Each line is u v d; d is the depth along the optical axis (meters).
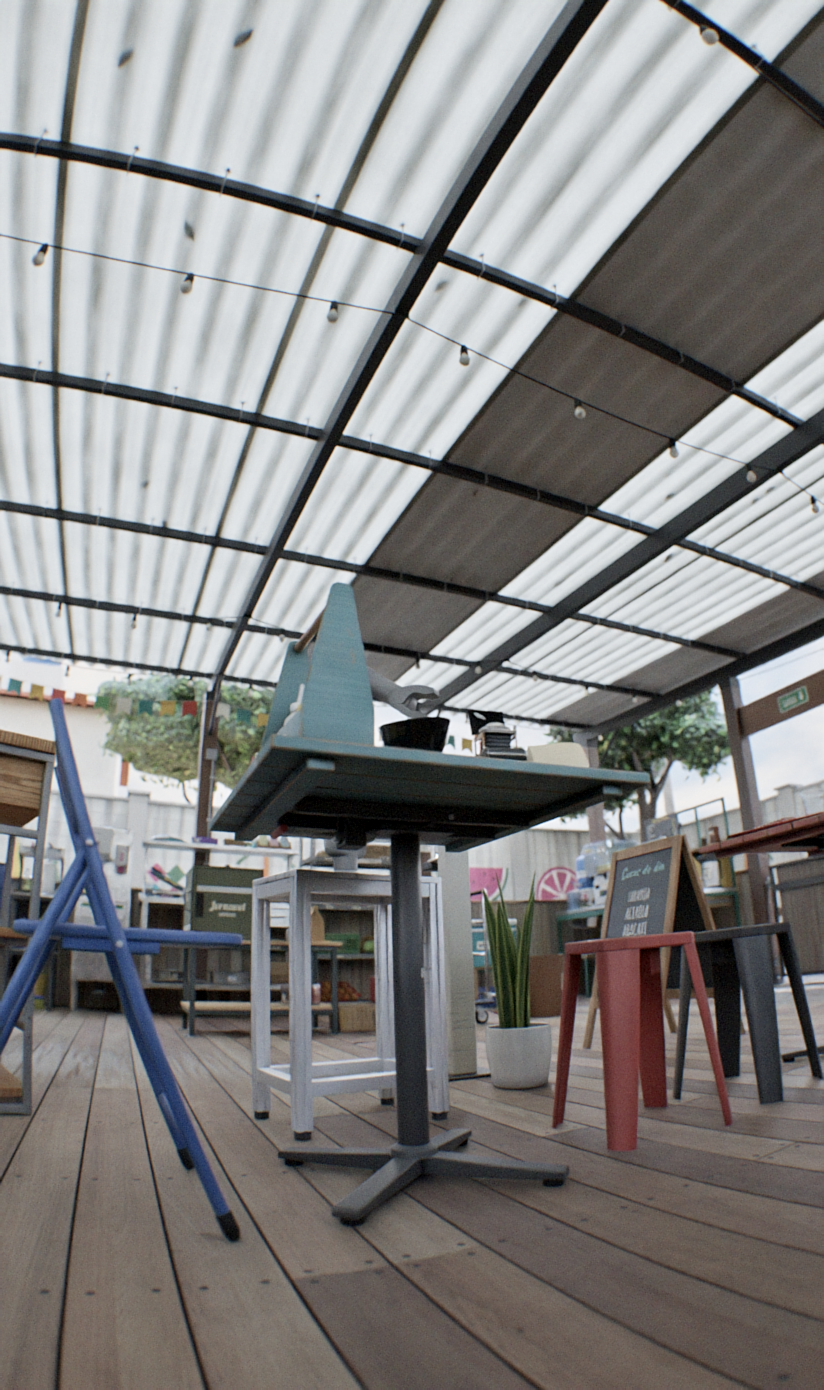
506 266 2.392
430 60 1.632
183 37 1.461
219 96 1.671
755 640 5.886
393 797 1.274
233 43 1.508
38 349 2.623
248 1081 2.170
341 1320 0.599
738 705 5.988
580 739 8.101
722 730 10.370
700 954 2.836
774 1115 1.328
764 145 1.815
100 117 1.684
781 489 3.782
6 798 1.634
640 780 1.254
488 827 1.553
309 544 4.356
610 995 1.399
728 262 2.332
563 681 6.544
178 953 5.297
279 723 1.301
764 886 5.388
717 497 3.609
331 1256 0.779
